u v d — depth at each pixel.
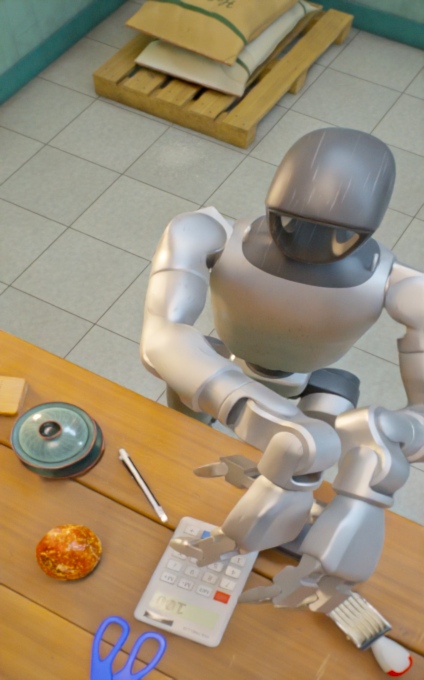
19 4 2.221
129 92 2.355
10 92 2.420
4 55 2.298
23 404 0.905
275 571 0.808
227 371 0.671
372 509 0.638
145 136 2.359
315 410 1.142
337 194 0.602
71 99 2.439
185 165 2.298
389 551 0.822
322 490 0.857
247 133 2.258
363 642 0.753
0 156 2.300
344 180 0.601
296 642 0.771
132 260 2.104
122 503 0.846
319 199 0.604
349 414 0.687
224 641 0.770
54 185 2.244
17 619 0.776
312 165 0.609
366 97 2.477
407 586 0.803
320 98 2.469
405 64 2.568
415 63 2.572
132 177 2.268
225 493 0.852
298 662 0.761
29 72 2.447
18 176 2.259
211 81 2.270
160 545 0.820
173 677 0.752
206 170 2.290
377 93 2.488
